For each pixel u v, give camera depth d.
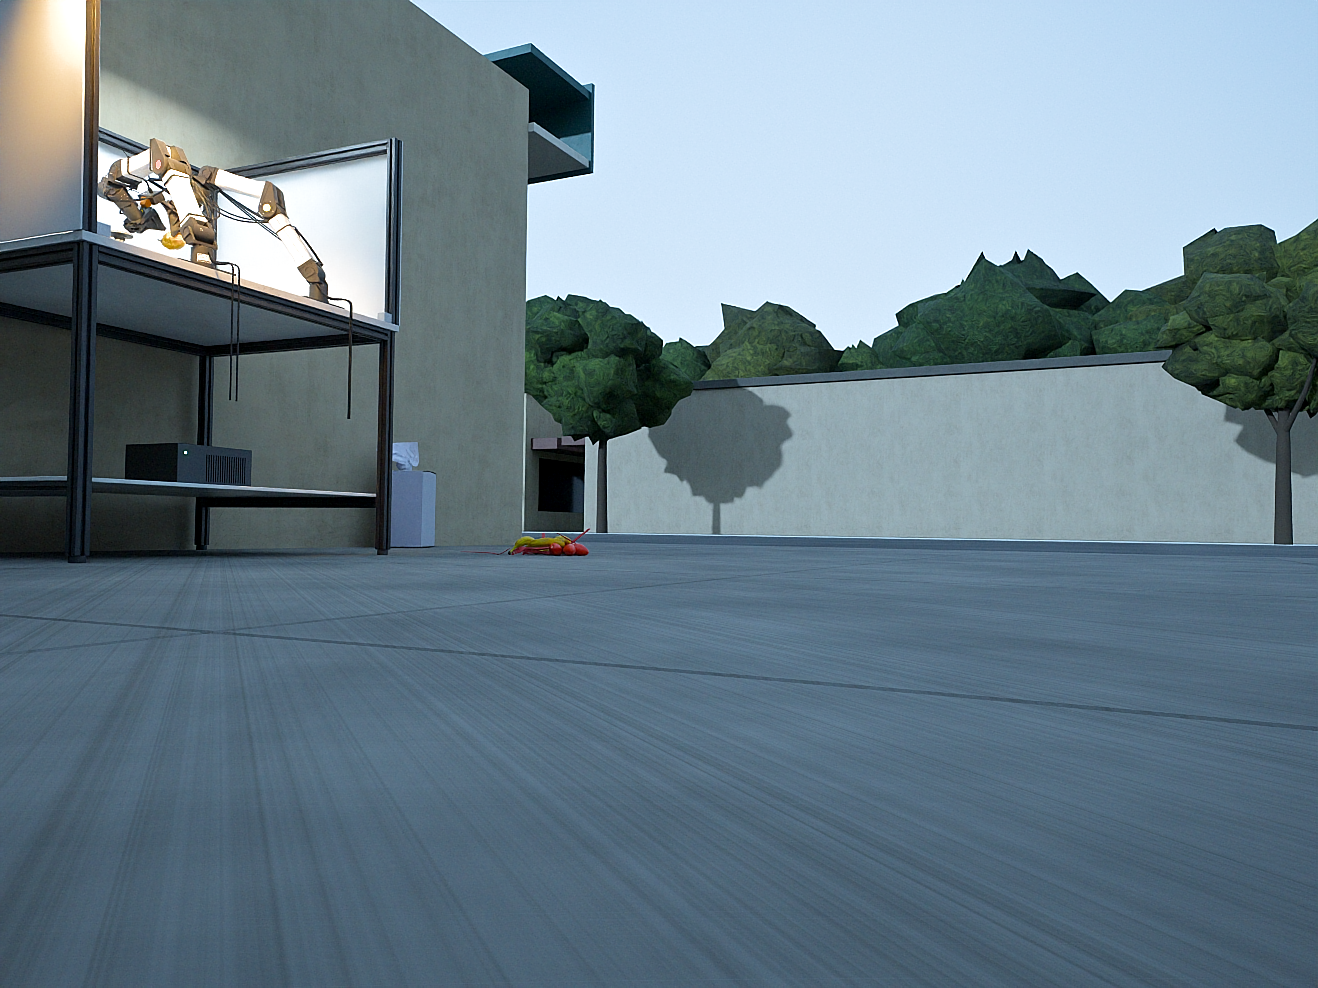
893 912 0.275
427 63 5.441
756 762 0.449
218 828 0.345
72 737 0.490
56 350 3.586
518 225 6.229
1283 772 0.451
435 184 5.495
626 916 0.269
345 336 3.737
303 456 4.622
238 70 4.308
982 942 0.257
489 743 0.482
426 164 5.427
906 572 2.664
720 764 0.444
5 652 0.805
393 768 0.430
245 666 0.737
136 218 3.221
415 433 5.335
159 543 3.950
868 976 0.236
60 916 0.268
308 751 0.462
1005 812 0.376
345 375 4.866
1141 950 0.254
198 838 0.334
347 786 0.400
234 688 0.637
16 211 2.669
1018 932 0.264
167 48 4.001
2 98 2.707
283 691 0.627
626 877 0.299
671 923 0.265
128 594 1.467
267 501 3.892
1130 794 0.406
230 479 3.619
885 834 0.346
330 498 3.742
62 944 0.251
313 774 0.419
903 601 1.526
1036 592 1.823
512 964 0.239
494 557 3.497
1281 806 0.394
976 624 1.156
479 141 5.864
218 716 0.544
